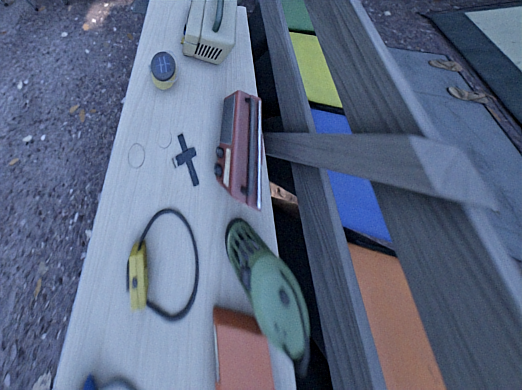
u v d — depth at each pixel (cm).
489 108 98.2
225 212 38.3
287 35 56.4
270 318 22.7
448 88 104.4
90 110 117.9
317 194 38.1
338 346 30.6
